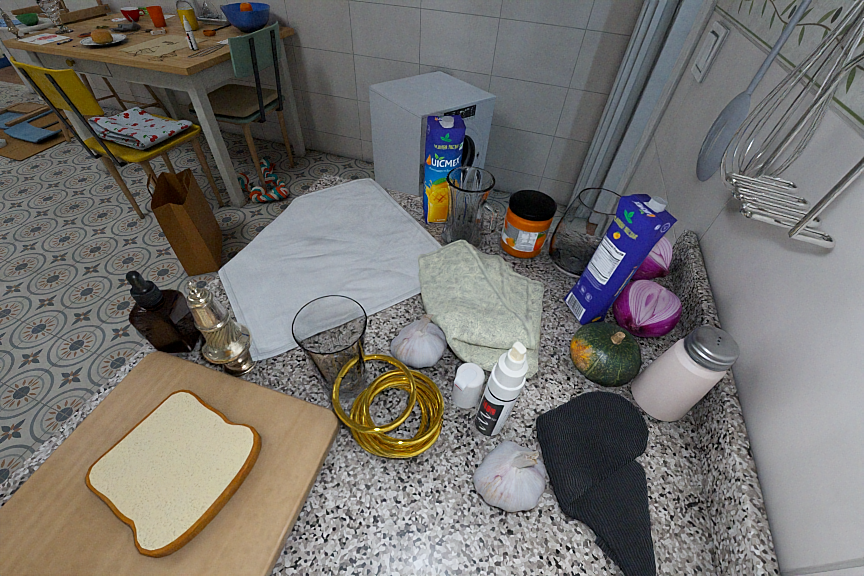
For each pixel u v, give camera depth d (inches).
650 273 18.72
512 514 12.22
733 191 10.67
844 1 13.27
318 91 89.16
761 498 10.99
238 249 72.80
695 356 12.39
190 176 66.23
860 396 9.10
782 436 11.13
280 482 12.03
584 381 15.80
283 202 84.31
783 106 15.54
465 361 15.19
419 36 73.40
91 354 55.16
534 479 11.49
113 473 11.47
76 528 10.81
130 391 13.93
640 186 33.58
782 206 10.26
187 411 13.00
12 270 66.37
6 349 54.99
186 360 15.00
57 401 49.83
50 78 50.16
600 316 17.51
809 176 12.98
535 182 86.88
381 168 78.90
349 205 23.90
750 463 11.71
